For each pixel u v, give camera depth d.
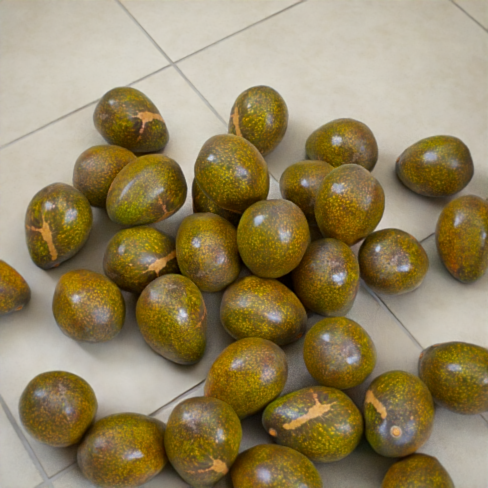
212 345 0.892
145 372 0.874
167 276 0.849
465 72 1.110
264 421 0.800
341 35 1.142
